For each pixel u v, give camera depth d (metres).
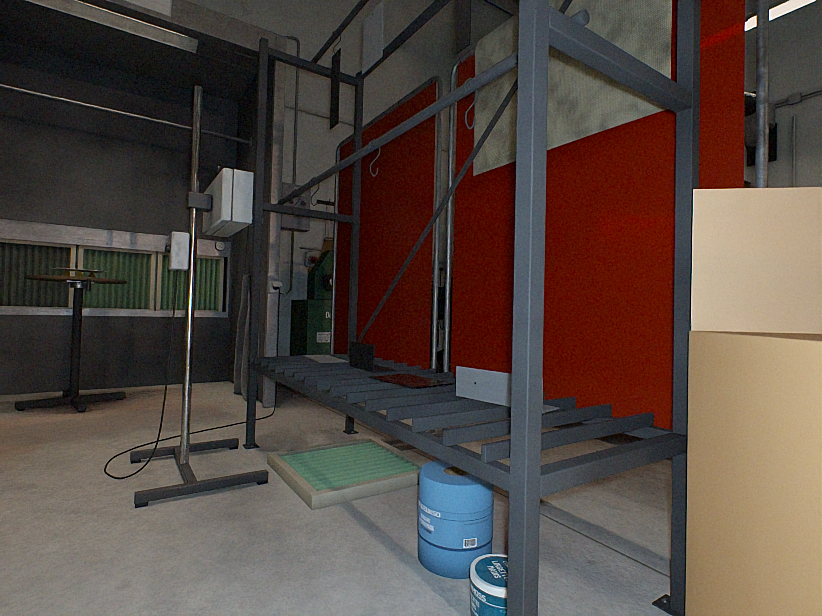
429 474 1.150
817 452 0.518
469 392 1.171
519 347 0.697
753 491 0.637
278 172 2.927
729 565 0.693
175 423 2.430
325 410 2.837
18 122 3.095
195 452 1.958
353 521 1.357
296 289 4.572
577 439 0.893
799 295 0.815
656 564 1.162
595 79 1.535
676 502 0.975
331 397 1.293
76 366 2.803
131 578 1.045
